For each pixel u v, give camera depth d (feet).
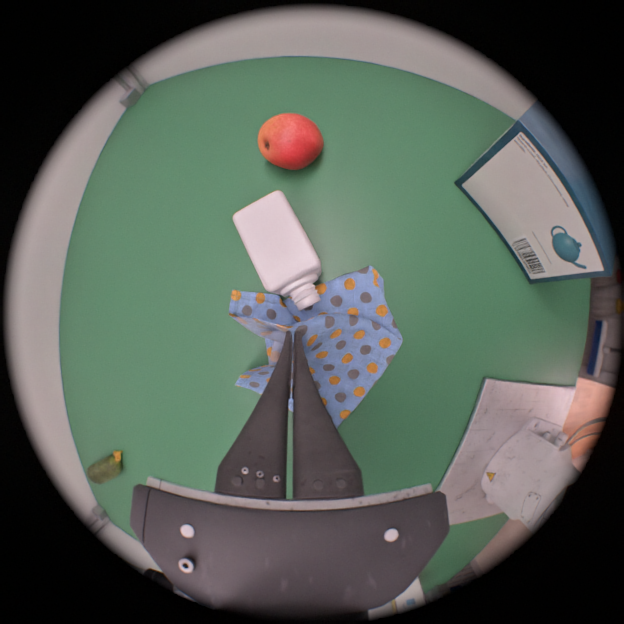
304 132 0.629
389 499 0.253
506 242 0.779
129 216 0.897
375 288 0.796
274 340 0.838
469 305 0.823
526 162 0.414
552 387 0.770
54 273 0.865
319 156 0.836
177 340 0.897
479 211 0.802
